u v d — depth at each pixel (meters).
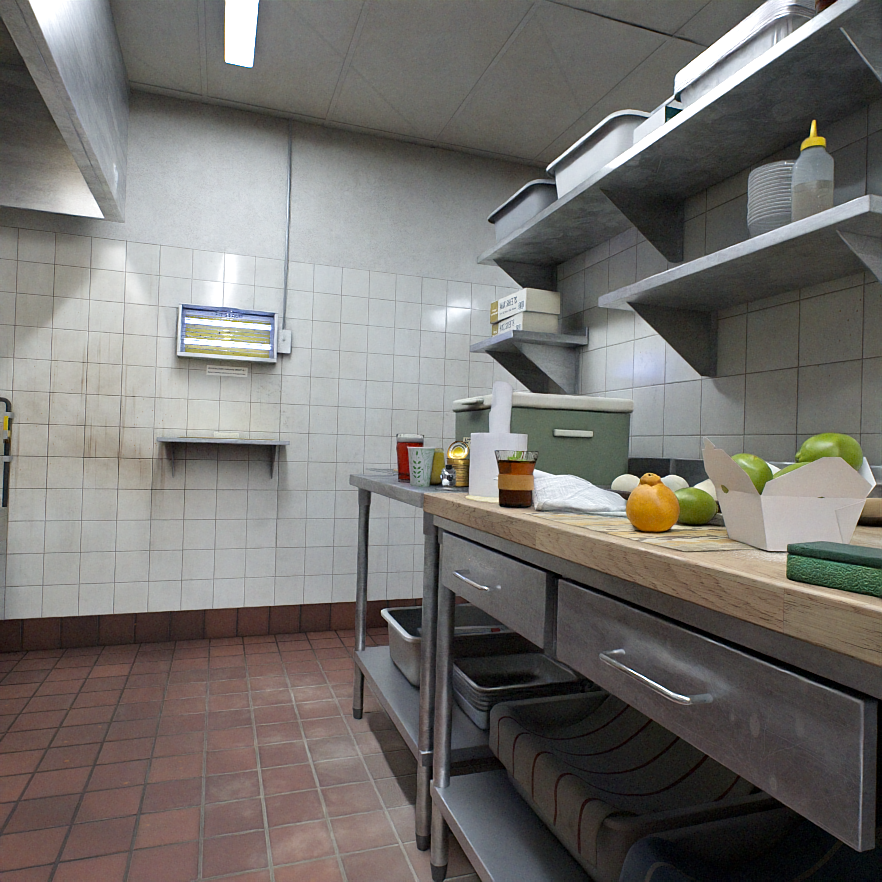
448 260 3.677
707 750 0.659
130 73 2.998
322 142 3.440
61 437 3.033
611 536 0.841
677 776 1.319
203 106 3.243
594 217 1.962
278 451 3.363
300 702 2.489
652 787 1.300
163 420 3.180
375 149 3.536
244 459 3.307
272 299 3.354
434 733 1.497
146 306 3.155
